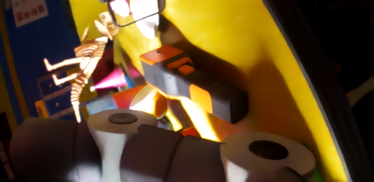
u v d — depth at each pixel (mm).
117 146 58
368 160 190
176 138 57
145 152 55
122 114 70
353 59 796
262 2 200
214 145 54
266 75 238
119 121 64
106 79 1086
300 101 208
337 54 856
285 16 196
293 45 190
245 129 318
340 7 677
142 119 68
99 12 1302
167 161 53
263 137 59
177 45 407
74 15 1197
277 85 229
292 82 209
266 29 211
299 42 193
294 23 197
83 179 59
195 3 300
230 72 296
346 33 774
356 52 773
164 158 53
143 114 73
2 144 3718
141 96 528
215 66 323
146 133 59
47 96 3816
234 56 275
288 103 224
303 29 199
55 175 57
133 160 55
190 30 343
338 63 868
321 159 208
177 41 400
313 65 193
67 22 4220
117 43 913
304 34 197
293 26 196
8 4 4316
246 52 252
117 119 65
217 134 409
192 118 488
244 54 256
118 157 59
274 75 227
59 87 3915
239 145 54
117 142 58
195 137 57
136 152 56
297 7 204
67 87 3962
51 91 3855
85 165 58
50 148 56
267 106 257
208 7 278
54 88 3883
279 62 214
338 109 190
